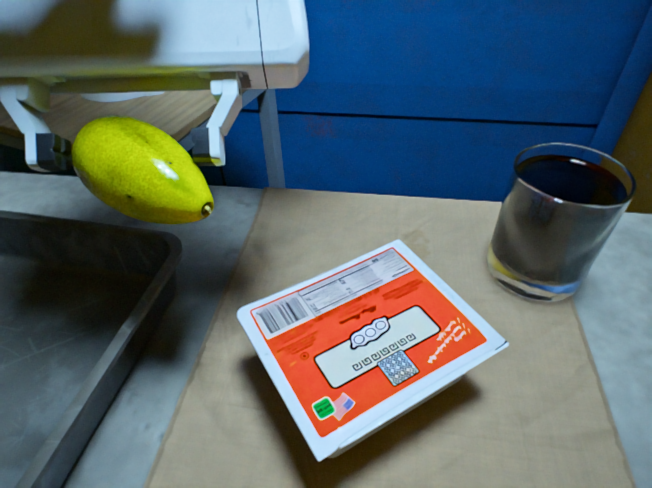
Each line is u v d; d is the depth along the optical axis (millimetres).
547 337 342
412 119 1107
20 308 373
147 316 331
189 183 226
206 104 720
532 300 369
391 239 428
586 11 885
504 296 373
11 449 286
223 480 272
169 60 225
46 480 249
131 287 387
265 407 305
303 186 1300
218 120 234
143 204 225
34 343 347
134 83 252
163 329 358
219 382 321
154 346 347
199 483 271
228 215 464
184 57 225
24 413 304
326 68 1041
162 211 226
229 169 1295
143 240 370
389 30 963
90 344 345
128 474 277
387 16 945
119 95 732
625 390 310
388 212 458
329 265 405
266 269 403
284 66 231
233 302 376
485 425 293
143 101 734
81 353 339
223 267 408
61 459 260
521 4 893
